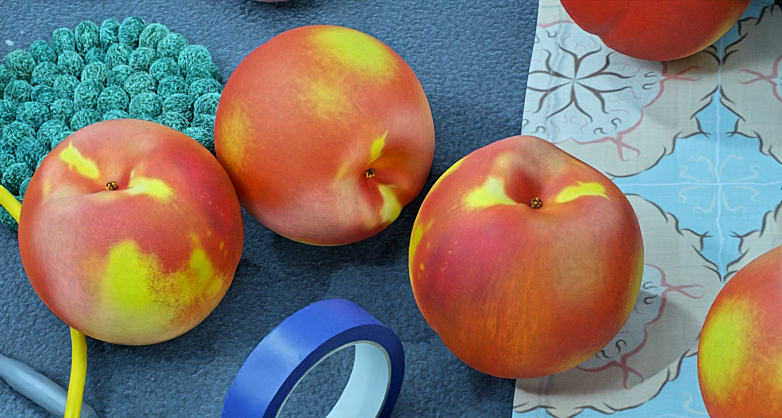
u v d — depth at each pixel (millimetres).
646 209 760
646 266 742
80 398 722
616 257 676
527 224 669
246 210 749
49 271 709
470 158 692
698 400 702
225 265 721
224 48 842
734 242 745
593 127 789
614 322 685
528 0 838
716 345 647
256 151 724
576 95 801
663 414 701
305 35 736
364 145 720
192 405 730
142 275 702
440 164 788
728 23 776
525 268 666
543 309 669
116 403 735
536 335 674
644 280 738
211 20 854
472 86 812
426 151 744
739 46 801
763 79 793
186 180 710
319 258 766
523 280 666
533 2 837
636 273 686
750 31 805
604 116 792
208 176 717
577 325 675
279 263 766
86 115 812
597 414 705
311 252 768
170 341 749
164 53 833
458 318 679
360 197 735
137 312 710
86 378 743
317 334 661
